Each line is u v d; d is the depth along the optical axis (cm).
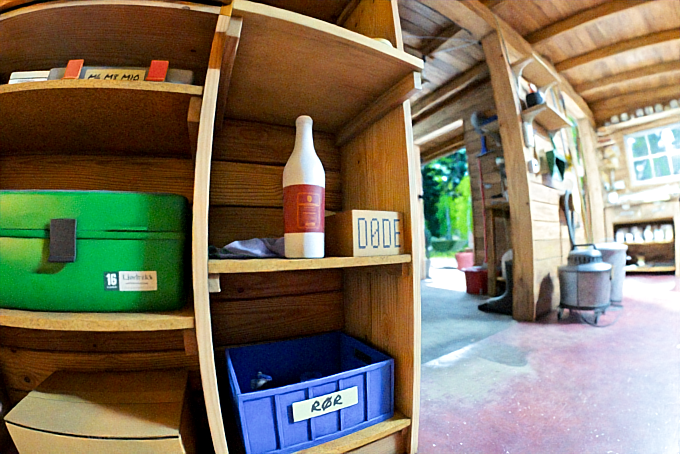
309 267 45.1
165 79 36.9
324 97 63.1
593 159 259.0
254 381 58.6
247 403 40.4
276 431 42.1
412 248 55.9
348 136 77.4
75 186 49.4
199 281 36.3
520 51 173.9
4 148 36.2
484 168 279.5
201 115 37.9
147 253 36.5
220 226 67.2
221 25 39.6
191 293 55.7
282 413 43.1
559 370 80.5
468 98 293.5
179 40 44.0
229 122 69.9
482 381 84.5
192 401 53.3
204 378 35.0
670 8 86.0
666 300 121.1
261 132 74.2
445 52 231.9
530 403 65.1
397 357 58.9
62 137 41.4
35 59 32.4
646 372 58.3
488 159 274.5
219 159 68.5
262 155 74.0
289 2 76.6
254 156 72.9
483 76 266.1
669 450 23.2
